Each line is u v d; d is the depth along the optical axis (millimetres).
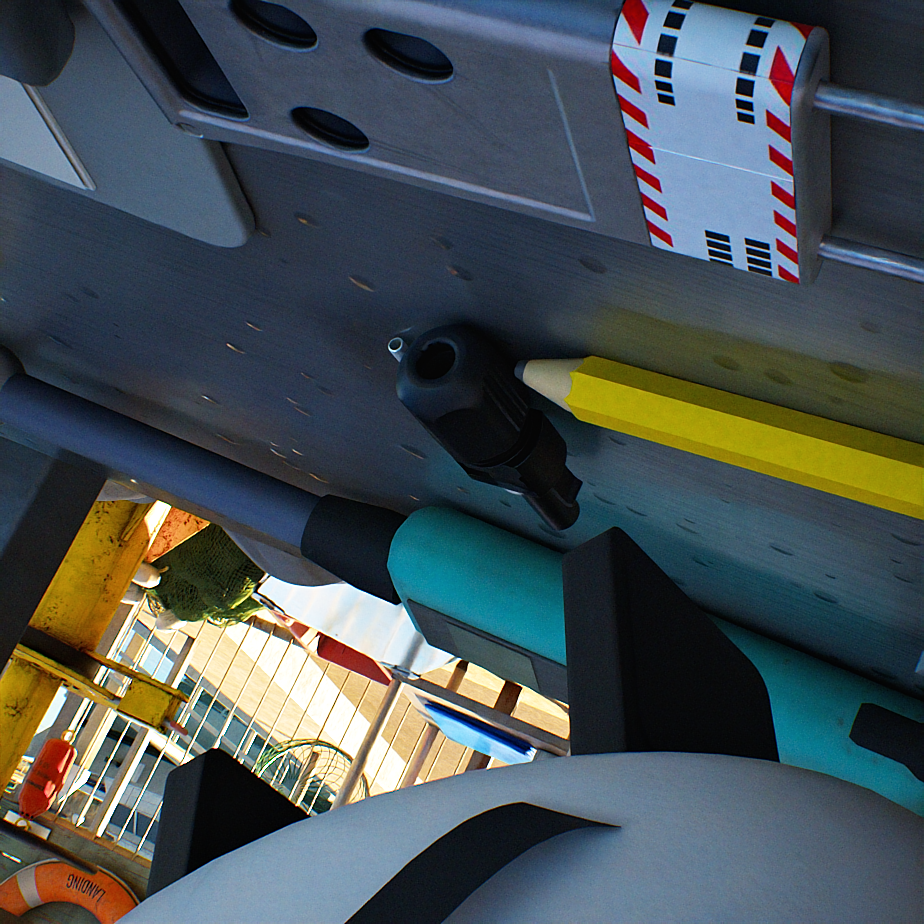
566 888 85
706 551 356
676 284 250
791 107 175
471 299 289
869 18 176
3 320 437
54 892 5299
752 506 320
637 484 337
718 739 115
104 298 381
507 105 198
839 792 92
